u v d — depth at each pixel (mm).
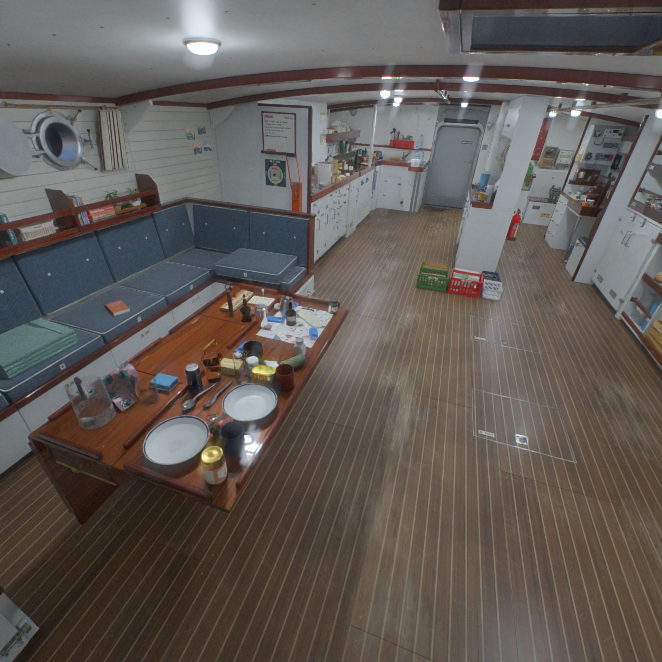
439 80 2751
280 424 1368
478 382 2803
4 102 2076
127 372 1422
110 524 1733
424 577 1599
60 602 1457
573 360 3127
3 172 2146
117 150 2720
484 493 1973
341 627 1430
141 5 971
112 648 1342
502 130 4953
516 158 3928
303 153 3715
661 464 2201
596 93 2701
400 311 3755
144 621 1416
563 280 4716
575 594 1570
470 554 1693
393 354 3075
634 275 3637
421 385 2739
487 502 1927
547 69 1856
